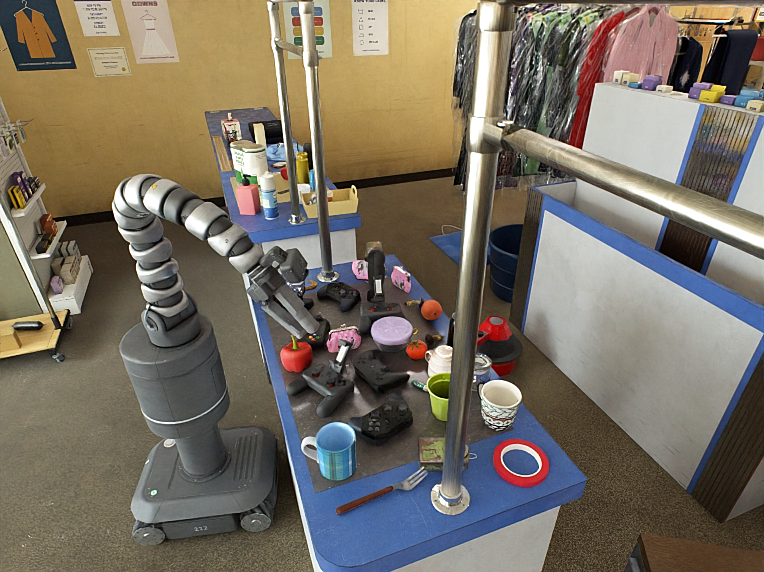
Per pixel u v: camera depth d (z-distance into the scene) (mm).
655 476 2086
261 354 2826
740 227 313
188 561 1784
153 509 1767
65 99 3985
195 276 3634
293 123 4722
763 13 2670
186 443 1754
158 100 4224
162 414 1588
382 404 1145
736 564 1323
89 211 4460
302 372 1297
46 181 4222
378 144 5136
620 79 2390
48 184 4238
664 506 1963
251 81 4411
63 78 3913
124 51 3967
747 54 2853
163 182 1181
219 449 1862
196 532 1806
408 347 1329
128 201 1211
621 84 2393
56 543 1847
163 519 1758
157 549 1824
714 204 332
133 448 2238
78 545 1840
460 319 725
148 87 4150
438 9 4683
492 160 596
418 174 5476
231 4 4072
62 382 2630
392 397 1167
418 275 3621
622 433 2293
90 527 1903
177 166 4539
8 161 2984
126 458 2189
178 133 4406
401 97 4977
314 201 2281
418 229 4346
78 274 3385
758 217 310
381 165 5266
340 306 1534
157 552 1814
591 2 398
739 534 1858
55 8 3686
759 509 1948
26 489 2053
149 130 4312
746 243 311
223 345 2903
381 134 5094
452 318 1313
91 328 3064
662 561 1331
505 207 4789
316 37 4422
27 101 3903
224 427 2344
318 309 1561
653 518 1918
